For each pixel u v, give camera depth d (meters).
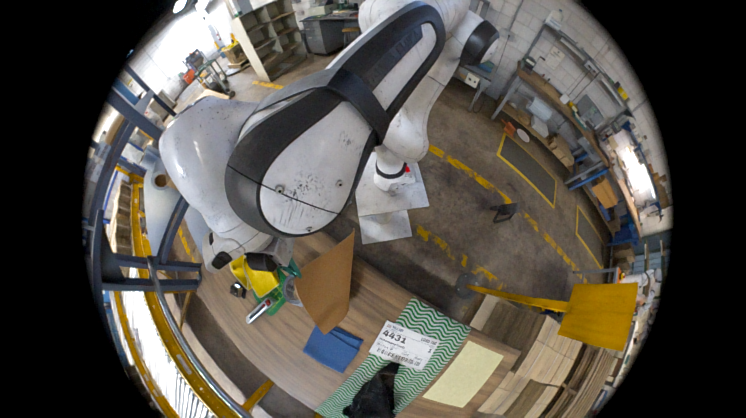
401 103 0.109
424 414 0.363
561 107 0.935
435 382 0.412
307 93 0.070
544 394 0.395
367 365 0.440
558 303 0.404
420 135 0.400
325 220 0.111
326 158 0.086
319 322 0.381
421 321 0.484
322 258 0.412
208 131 0.085
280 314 0.485
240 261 0.531
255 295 0.498
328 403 0.383
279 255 0.217
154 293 0.581
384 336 0.470
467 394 0.380
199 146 0.082
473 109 1.819
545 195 1.564
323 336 0.464
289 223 0.092
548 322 0.587
